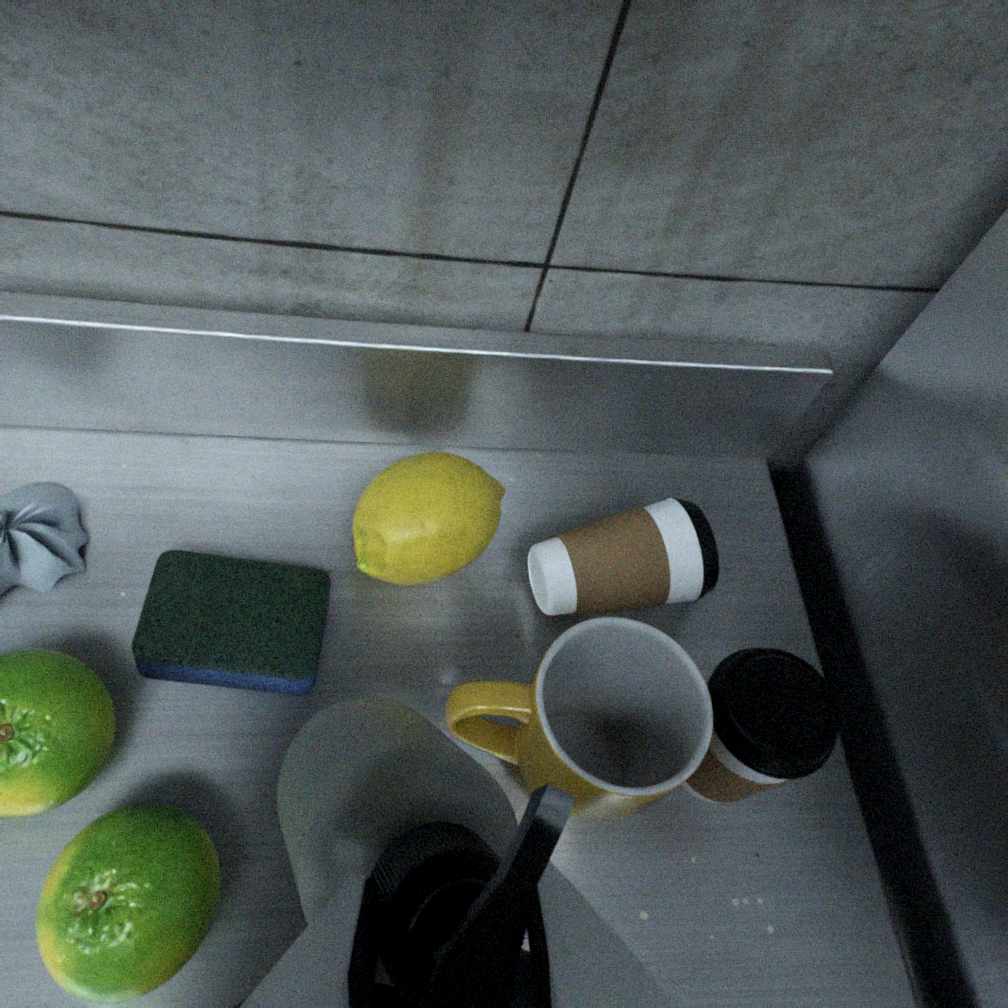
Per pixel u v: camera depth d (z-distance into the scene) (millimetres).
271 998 161
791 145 508
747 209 541
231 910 503
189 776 532
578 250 557
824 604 665
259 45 443
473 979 172
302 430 642
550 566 582
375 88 463
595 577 581
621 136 494
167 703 549
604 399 637
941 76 484
